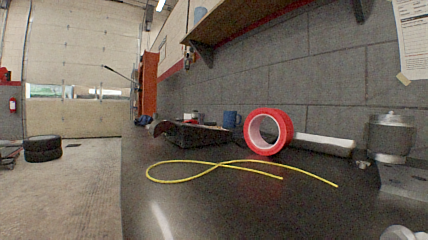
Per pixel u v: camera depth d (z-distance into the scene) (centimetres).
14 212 82.0
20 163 166.1
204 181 20.2
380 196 14.4
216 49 111.6
